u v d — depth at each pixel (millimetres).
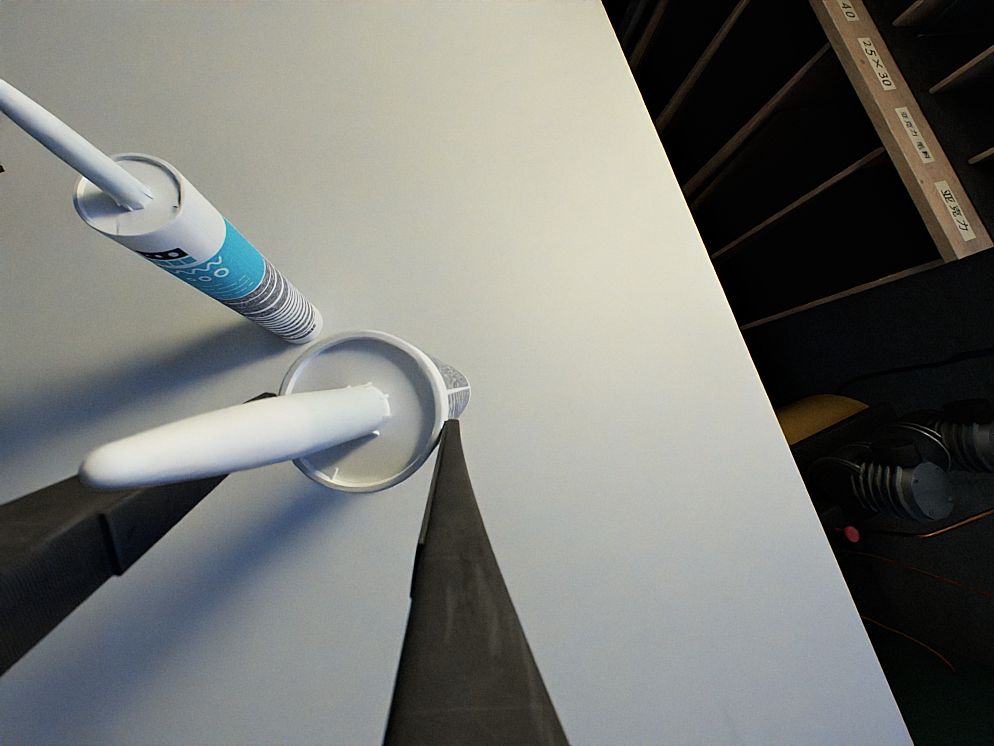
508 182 471
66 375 331
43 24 387
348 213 417
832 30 592
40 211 352
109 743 290
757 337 1450
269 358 370
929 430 771
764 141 828
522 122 494
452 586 53
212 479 77
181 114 399
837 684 432
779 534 455
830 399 1017
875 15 609
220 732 306
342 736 323
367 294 404
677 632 404
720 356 488
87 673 295
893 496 657
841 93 762
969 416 723
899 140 561
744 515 450
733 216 1212
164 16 416
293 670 324
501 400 413
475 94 487
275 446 51
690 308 493
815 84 698
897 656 1093
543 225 469
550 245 466
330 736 321
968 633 1136
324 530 351
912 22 618
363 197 425
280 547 340
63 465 318
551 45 532
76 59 387
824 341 1276
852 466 719
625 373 453
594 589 394
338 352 102
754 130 789
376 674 337
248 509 341
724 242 1419
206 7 429
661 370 465
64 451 320
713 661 406
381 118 450
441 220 440
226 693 311
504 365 421
